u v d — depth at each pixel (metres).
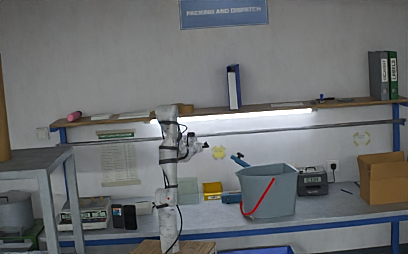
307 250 4.354
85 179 4.243
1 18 4.063
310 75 4.166
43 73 4.127
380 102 3.890
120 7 4.072
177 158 3.094
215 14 4.091
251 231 3.517
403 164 3.592
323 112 4.206
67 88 4.146
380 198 3.641
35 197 4.256
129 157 4.224
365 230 4.342
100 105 4.168
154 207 3.974
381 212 3.485
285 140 4.230
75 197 2.425
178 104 4.124
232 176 4.260
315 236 4.339
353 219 3.484
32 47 4.099
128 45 4.112
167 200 2.984
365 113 4.213
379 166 3.584
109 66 4.130
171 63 4.136
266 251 4.102
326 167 4.265
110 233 3.481
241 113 3.883
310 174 3.945
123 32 4.098
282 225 3.479
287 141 4.231
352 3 4.098
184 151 3.230
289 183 3.562
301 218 3.515
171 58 4.131
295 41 4.130
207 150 4.229
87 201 3.796
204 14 4.089
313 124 4.217
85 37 4.097
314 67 4.159
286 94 4.183
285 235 4.333
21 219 3.853
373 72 4.047
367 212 3.512
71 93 4.152
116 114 4.155
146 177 4.249
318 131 4.225
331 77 4.171
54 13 4.068
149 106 4.176
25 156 2.245
